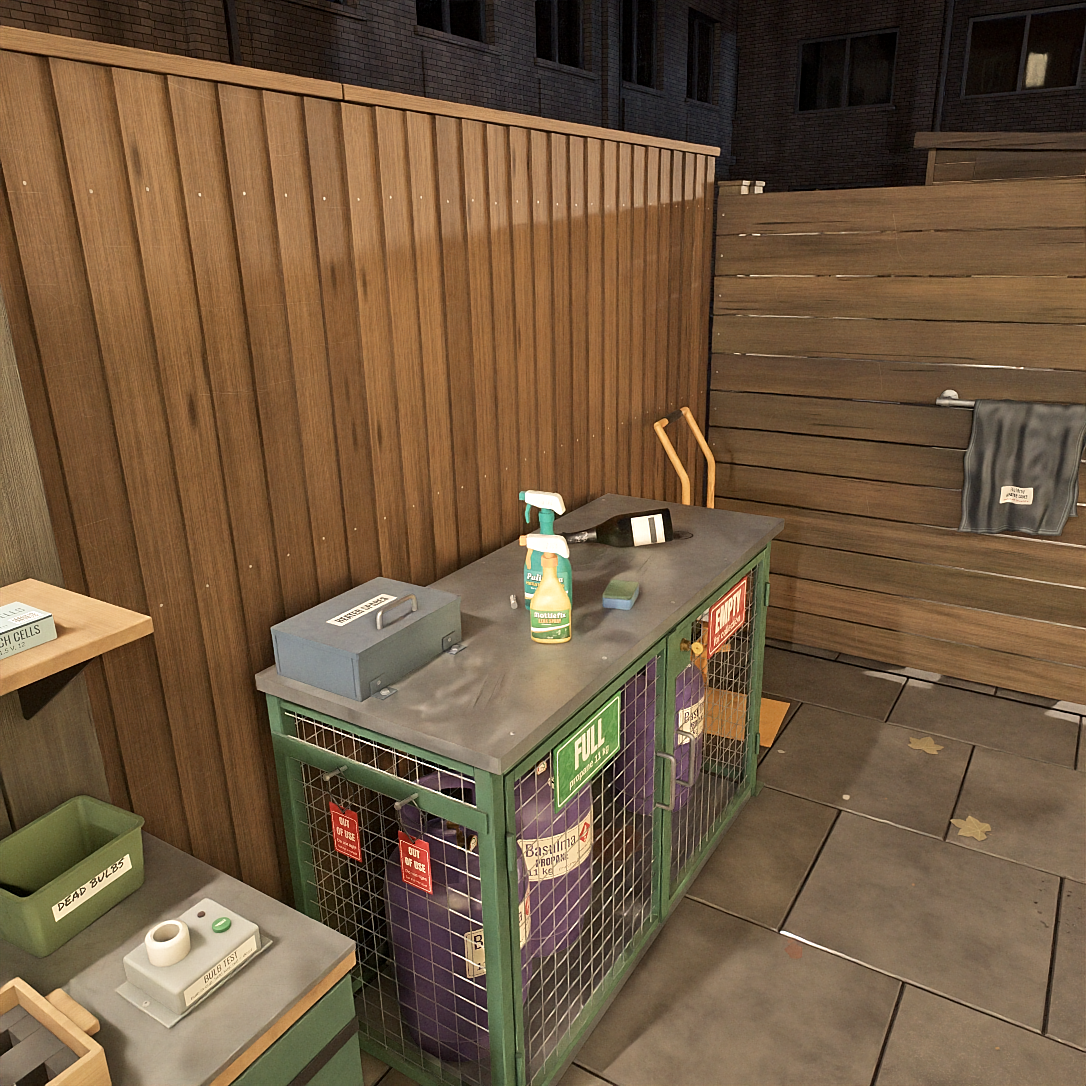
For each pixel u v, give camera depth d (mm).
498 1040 1652
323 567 1945
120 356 1472
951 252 3045
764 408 3555
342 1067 1128
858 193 3148
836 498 3504
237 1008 1015
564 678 1666
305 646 1637
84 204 1382
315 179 1758
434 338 2145
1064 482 2973
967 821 2686
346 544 2000
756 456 3631
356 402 1959
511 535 2571
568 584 1925
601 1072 1914
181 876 1229
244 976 1059
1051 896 2382
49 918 1083
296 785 1796
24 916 1062
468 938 1768
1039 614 3227
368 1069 1935
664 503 2722
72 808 1234
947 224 3028
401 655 1674
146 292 1494
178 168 1511
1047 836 2616
